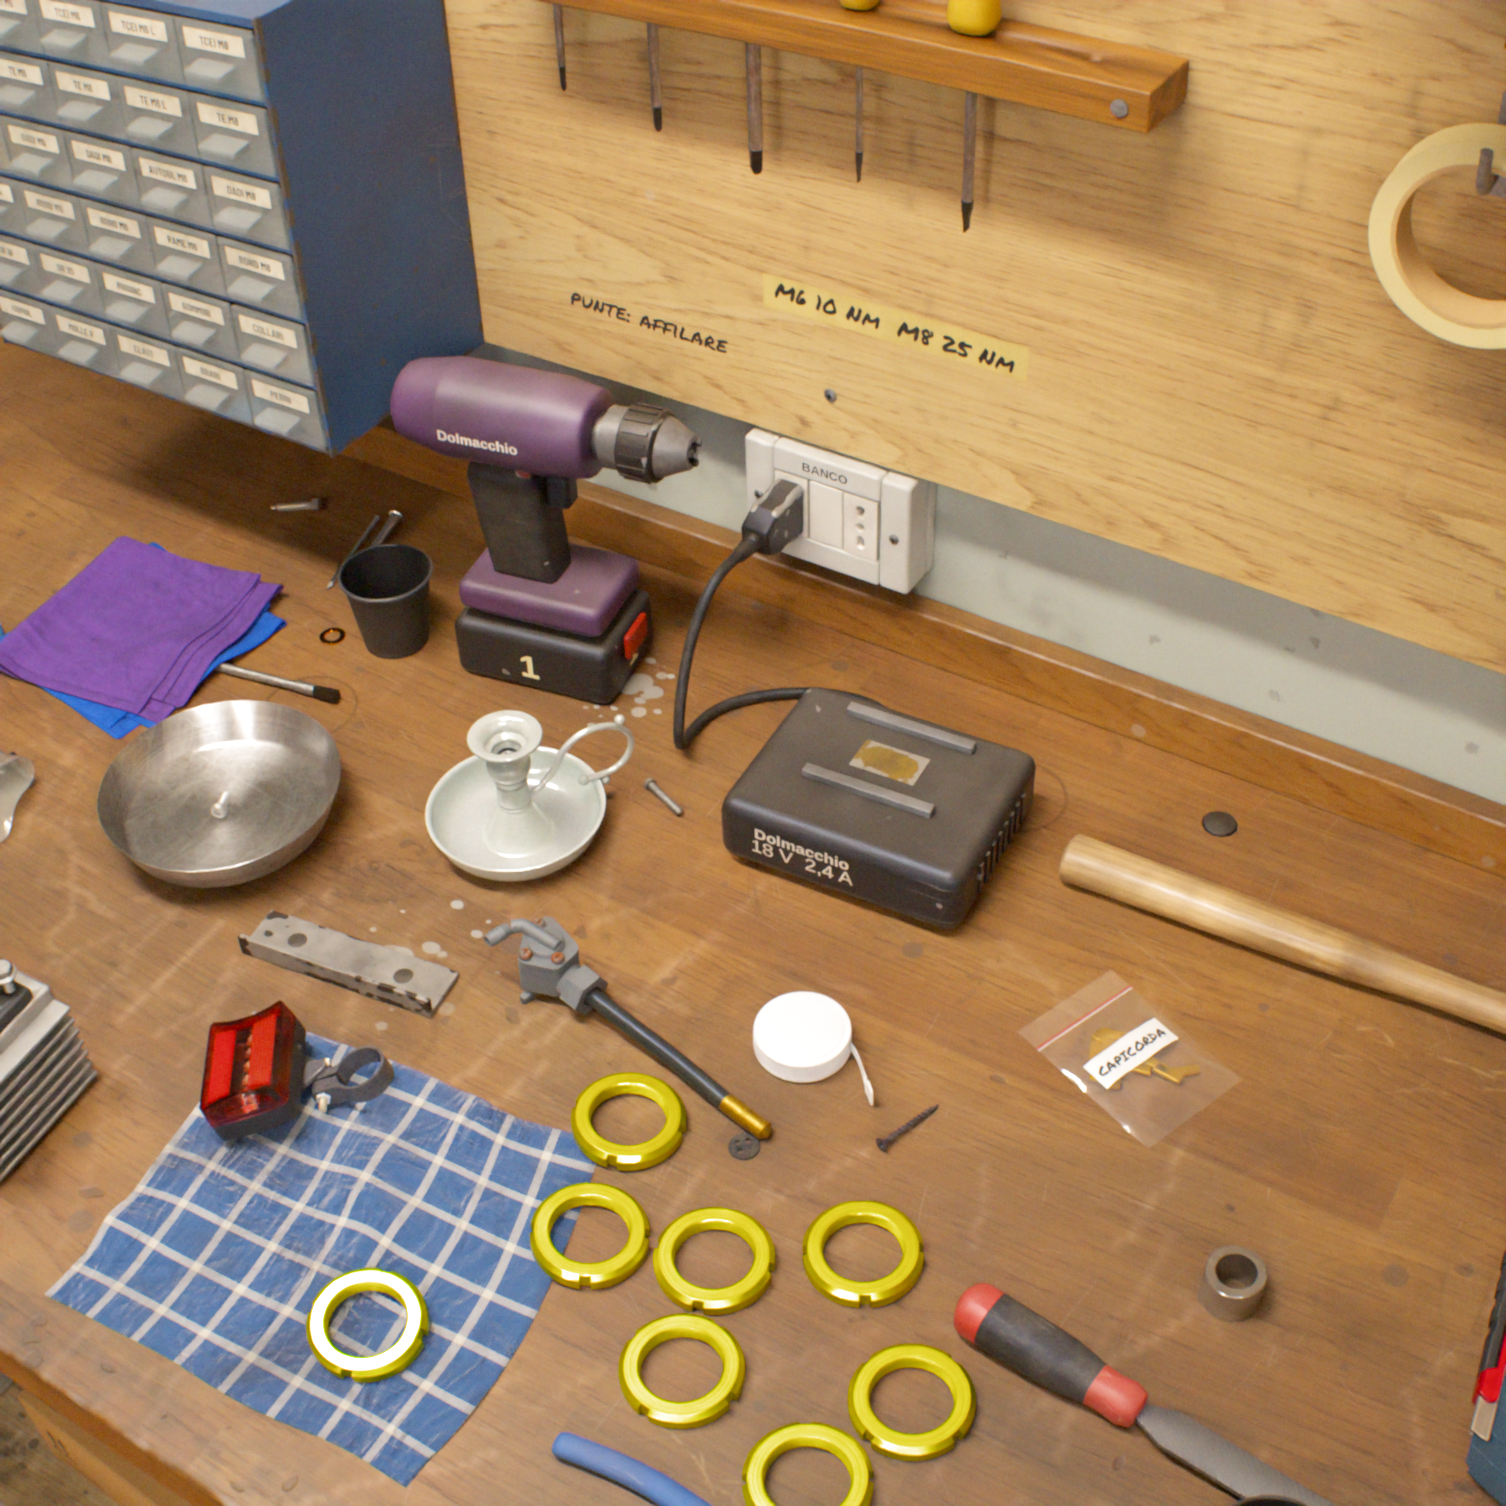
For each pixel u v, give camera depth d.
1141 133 0.960
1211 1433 0.869
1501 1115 1.007
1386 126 0.887
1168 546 1.110
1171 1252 0.955
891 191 1.063
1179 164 0.959
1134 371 1.050
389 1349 0.913
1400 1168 0.985
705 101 1.091
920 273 1.087
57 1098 1.017
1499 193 0.874
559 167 1.179
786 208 1.108
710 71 1.076
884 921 1.122
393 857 1.169
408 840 1.179
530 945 1.067
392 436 1.436
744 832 1.131
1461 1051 1.039
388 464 1.458
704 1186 0.993
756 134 1.052
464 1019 1.077
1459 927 1.105
